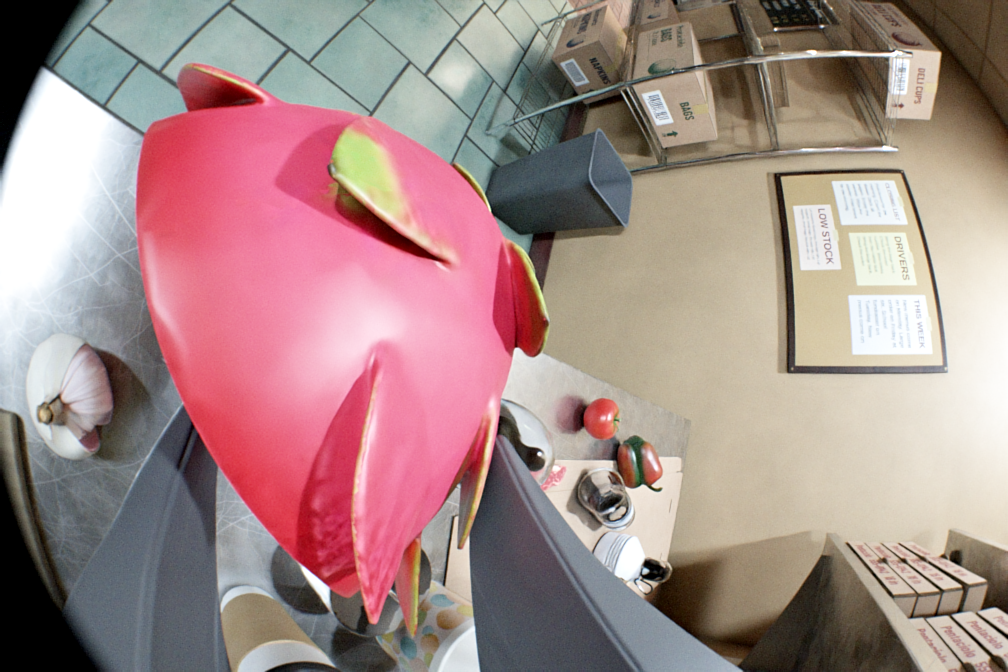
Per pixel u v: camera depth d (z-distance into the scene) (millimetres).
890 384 873
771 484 974
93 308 64
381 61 1000
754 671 614
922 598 264
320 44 772
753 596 853
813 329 1057
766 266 1223
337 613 135
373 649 187
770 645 638
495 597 51
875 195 1050
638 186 1645
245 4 477
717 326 1247
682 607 943
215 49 462
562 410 448
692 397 1207
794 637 617
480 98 1478
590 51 1590
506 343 59
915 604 267
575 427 475
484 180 1542
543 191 1360
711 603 906
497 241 59
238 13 472
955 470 652
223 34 462
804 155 1268
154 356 100
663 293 1397
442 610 196
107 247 70
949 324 799
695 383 1219
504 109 1630
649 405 731
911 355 848
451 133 1352
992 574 275
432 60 1206
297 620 143
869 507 782
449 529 282
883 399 872
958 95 876
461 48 1333
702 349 1247
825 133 1242
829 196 1153
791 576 823
